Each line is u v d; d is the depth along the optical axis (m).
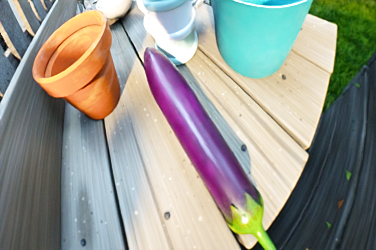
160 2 0.166
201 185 0.062
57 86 0.122
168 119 0.117
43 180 0.089
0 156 0.064
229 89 0.118
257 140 0.056
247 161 0.050
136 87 0.204
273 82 0.077
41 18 0.497
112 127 0.164
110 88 0.174
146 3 0.186
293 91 0.051
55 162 0.125
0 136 0.077
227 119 0.095
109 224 0.061
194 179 0.070
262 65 0.085
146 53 0.187
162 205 0.064
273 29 0.065
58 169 0.121
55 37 0.221
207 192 0.054
